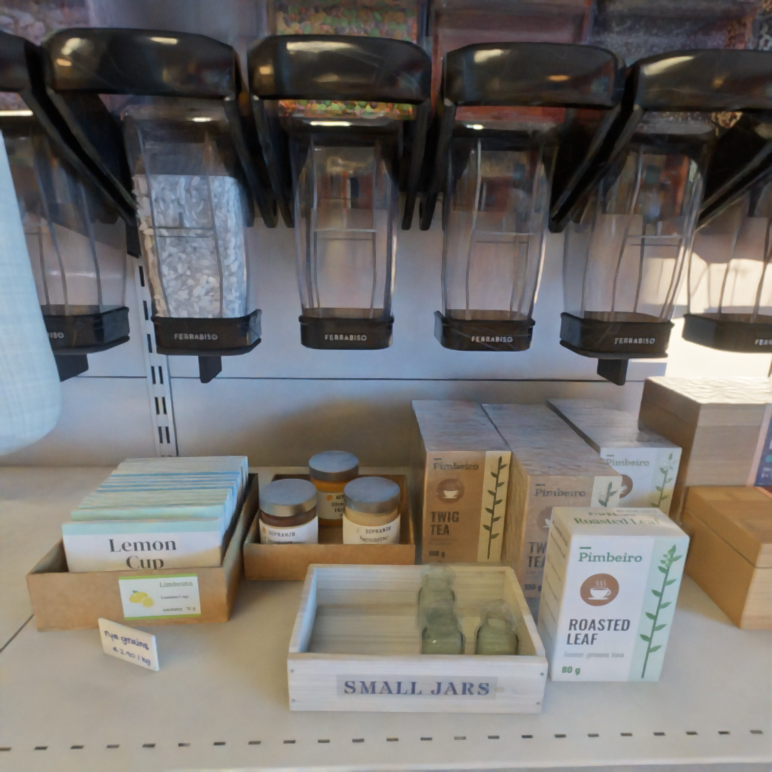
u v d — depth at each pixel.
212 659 0.436
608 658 0.414
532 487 0.482
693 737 0.375
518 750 0.363
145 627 0.470
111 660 0.433
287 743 0.368
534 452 0.534
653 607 0.399
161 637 0.459
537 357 0.783
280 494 0.551
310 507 0.543
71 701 0.394
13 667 0.424
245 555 0.529
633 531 0.388
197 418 0.790
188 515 0.513
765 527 0.481
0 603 0.498
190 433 0.796
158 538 0.489
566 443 0.560
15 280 0.144
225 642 0.454
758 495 0.544
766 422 0.548
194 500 0.529
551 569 0.422
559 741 0.370
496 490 0.549
